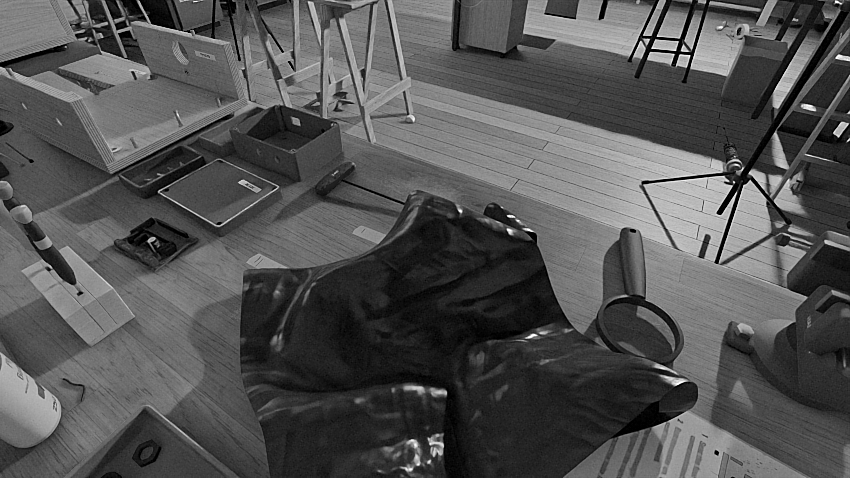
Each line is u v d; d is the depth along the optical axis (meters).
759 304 0.427
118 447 0.309
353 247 0.486
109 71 0.840
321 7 1.964
